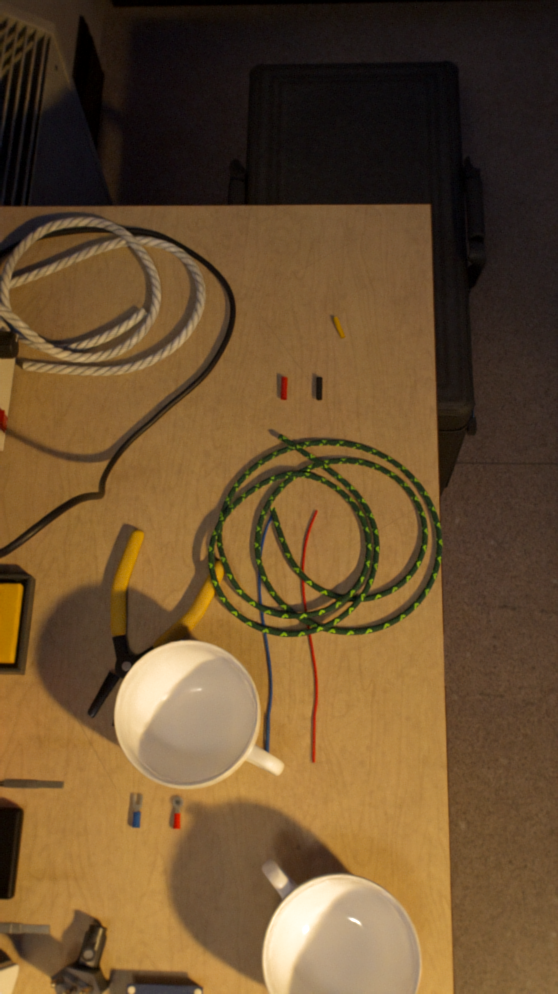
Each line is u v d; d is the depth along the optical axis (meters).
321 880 0.642
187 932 0.693
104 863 0.711
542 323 1.854
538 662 1.638
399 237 0.880
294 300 0.863
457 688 1.630
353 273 0.870
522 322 1.856
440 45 2.091
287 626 0.764
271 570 0.781
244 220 0.894
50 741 0.743
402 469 0.799
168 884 0.704
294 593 0.773
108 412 0.835
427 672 0.747
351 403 0.827
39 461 0.823
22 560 0.794
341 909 0.685
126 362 0.851
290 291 0.867
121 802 0.725
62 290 0.879
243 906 0.697
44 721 0.749
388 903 0.657
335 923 0.684
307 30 2.123
